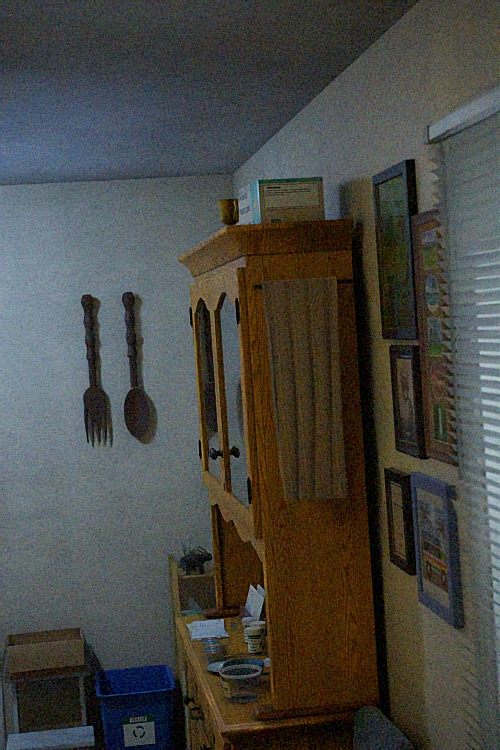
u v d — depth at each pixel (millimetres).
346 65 3314
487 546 2478
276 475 3295
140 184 5528
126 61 3085
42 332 5490
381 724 3056
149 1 2532
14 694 5309
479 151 2224
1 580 5499
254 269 3270
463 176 2347
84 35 2786
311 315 3226
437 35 2569
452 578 2669
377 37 3002
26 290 5476
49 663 5244
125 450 5555
